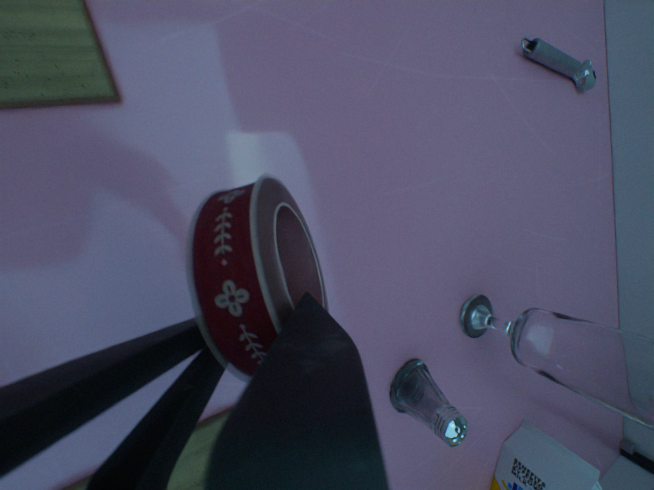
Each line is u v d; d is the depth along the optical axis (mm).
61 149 154
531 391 373
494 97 299
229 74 187
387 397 267
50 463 162
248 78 193
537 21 321
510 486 329
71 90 147
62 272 158
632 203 412
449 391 303
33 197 150
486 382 330
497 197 313
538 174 343
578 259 399
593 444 466
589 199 400
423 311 278
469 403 319
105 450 173
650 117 369
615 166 418
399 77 245
